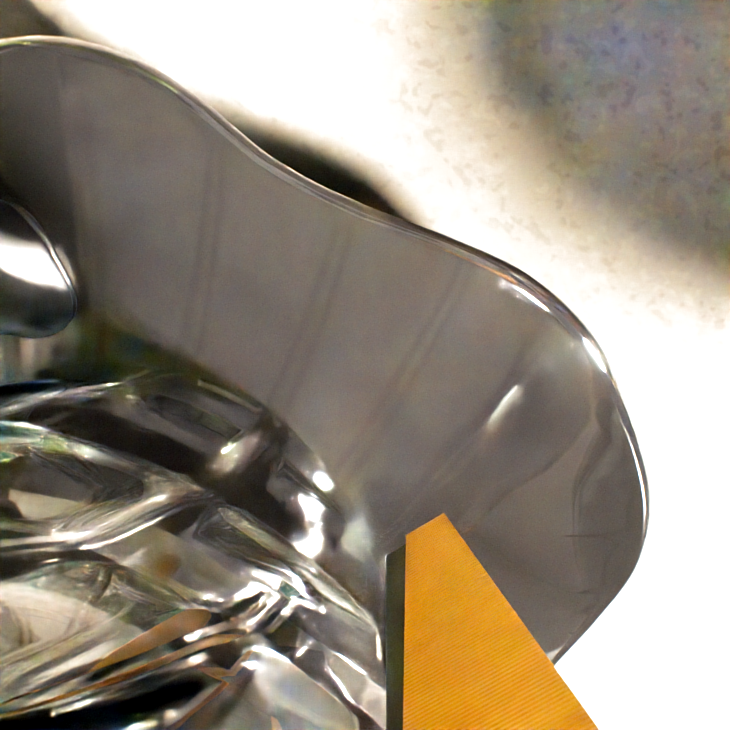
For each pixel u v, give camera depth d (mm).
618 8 127
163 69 140
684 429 152
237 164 121
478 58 133
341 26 134
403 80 136
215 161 121
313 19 134
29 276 125
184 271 127
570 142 136
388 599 79
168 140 121
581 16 128
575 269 143
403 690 69
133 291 130
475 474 134
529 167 138
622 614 169
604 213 139
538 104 134
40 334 132
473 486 135
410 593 76
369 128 139
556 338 124
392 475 136
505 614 67
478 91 135
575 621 143
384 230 121
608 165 136
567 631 144
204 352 132
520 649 63
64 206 126
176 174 122
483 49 132
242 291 127
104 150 122
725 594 164
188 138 120
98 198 125
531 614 143
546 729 56
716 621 167
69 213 127
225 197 122
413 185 142
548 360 126
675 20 127
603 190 138
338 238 123
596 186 138
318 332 128
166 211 124
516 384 128
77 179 125
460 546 78
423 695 64
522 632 64
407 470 135
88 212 126
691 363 147
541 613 143
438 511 137
